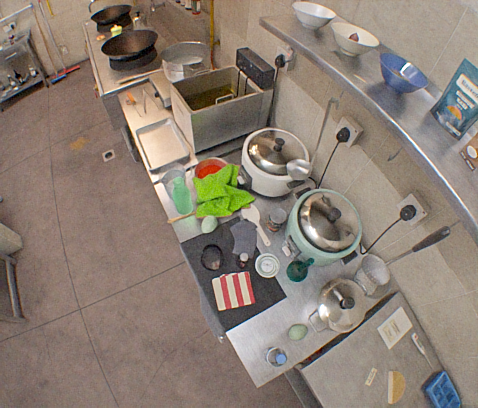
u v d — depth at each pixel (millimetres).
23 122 2514
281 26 605
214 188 1020
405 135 416
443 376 676
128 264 1765
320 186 1182
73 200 2004
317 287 931
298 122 1124
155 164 1189
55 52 2785
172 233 1895
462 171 378
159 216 1959
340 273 958
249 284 923
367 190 897
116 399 1299
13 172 2143
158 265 1773
